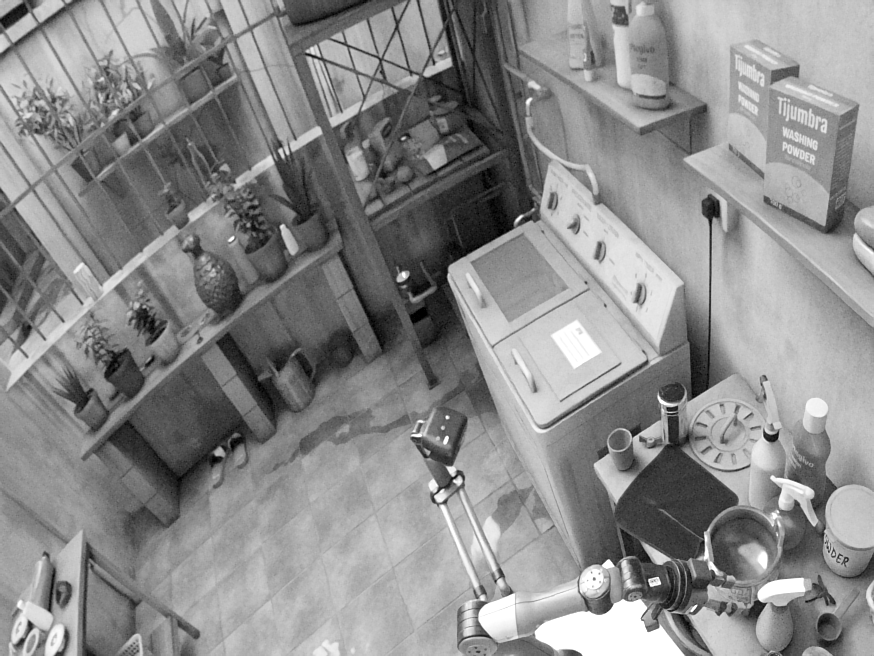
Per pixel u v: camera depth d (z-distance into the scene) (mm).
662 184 1305
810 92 676
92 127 1682
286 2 1208
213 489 2264
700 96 1003
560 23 1268
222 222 1791
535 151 1885
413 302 2294
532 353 1394
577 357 1385
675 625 1612
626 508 1279
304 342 2459
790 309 1146
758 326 1282
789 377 1281
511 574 2081
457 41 1933
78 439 1747
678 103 995
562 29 1278
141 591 1612
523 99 1711
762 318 1251
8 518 1268
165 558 2104
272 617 1992
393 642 1963
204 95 2056
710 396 1418
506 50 1652
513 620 775
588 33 971
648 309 1378
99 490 1934
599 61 1081
